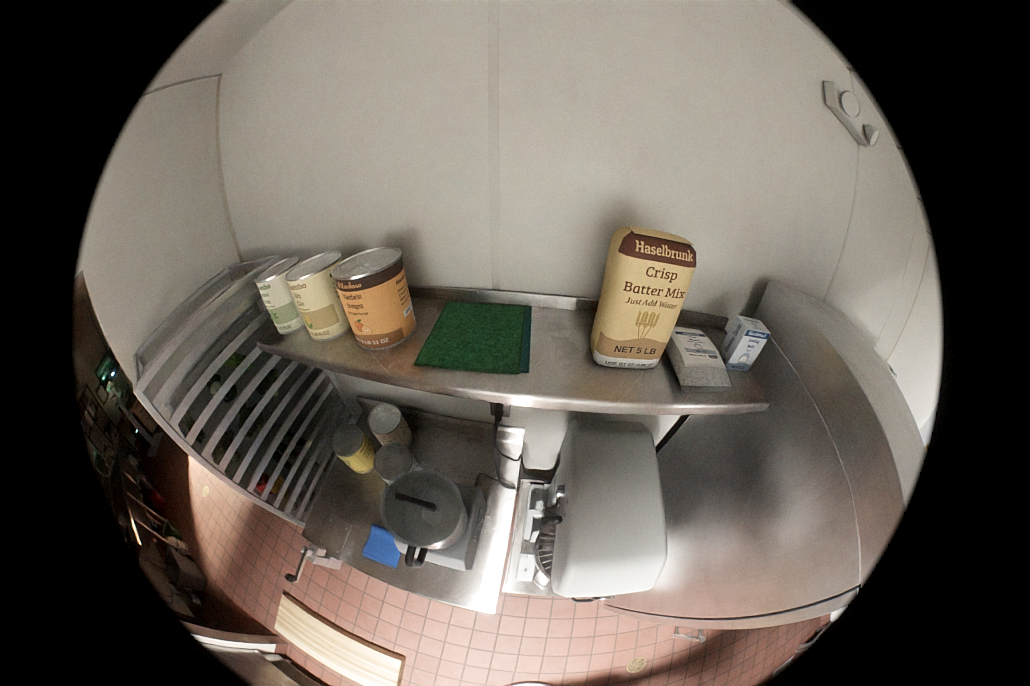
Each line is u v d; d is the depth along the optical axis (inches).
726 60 6.43
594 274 22.82
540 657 24.10
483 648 26.66
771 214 14.05
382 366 18.52
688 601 13.03
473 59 12.13
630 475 20.55
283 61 8.58
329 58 10.35
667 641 19.88
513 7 8.24
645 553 14.07
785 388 13.10
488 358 19.14
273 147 16.36
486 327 22.23
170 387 8.54
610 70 11.27
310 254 25.82
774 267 17.03
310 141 16.63
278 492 23.03
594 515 17.82
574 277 23.38
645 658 17.40
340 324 21.21
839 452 5.02
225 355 16.84
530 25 9.49
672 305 14.36
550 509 35.83
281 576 28.63
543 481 45.85
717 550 14.22
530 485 44.59
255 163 17.33
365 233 23.40
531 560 32.72
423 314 24.30
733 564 10.76
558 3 7.46
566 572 14.44
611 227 19.80
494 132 16.30
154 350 10.59
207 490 36.99
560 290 24.48
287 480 24.57
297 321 21.96
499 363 18.72
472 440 41.91
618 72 11.22
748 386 15.68
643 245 12.66
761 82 5.98
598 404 16.09
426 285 26.48
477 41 10.91
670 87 10.75
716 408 14.90
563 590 13.81
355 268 17.32
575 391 16.78
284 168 18.39
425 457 38.77
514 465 38.19
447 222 21.86
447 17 9.03
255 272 19.97
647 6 5.50
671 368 18.15
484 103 14.78
